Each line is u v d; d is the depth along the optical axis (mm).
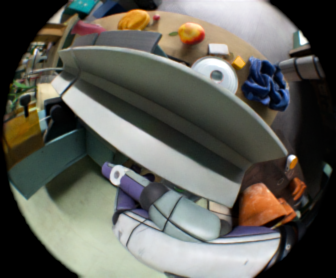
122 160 242
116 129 101
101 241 127
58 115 111
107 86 112
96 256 71
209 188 95
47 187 126
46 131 92
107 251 107
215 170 102
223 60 141
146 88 91
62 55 81
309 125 465
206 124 93
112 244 137
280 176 288
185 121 105
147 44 88
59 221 83
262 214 176
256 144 72
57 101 104
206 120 88
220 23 529
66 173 226
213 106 69
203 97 68
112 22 180
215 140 104
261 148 71
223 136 93
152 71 68
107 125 101
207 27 154
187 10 527
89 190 246
